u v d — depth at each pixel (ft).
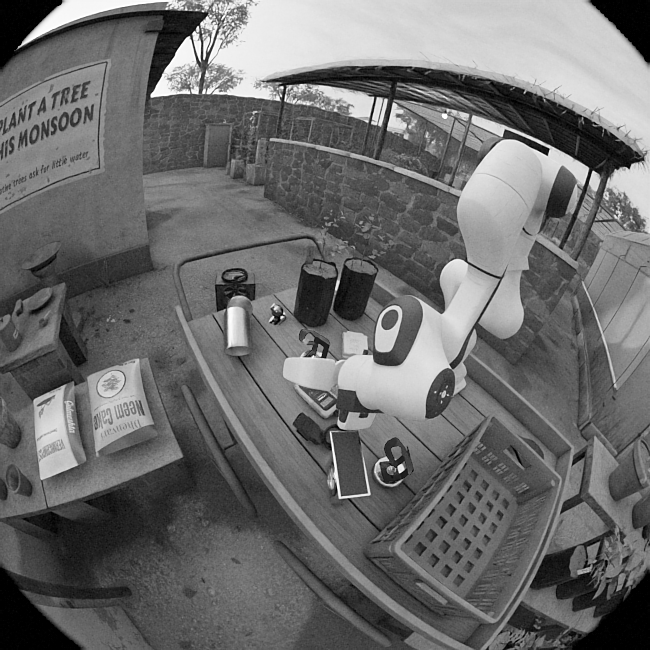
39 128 1.954
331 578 2.462
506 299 1.581
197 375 4.857
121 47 2.180
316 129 29.454
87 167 3.929
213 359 2.277
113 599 0.990
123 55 2.434
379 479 1.636
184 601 1.602
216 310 6.478
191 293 6.800
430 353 1.045
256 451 1.490
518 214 0.889
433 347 1.061
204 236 9.724
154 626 0.955
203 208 12.447
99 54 1.855
